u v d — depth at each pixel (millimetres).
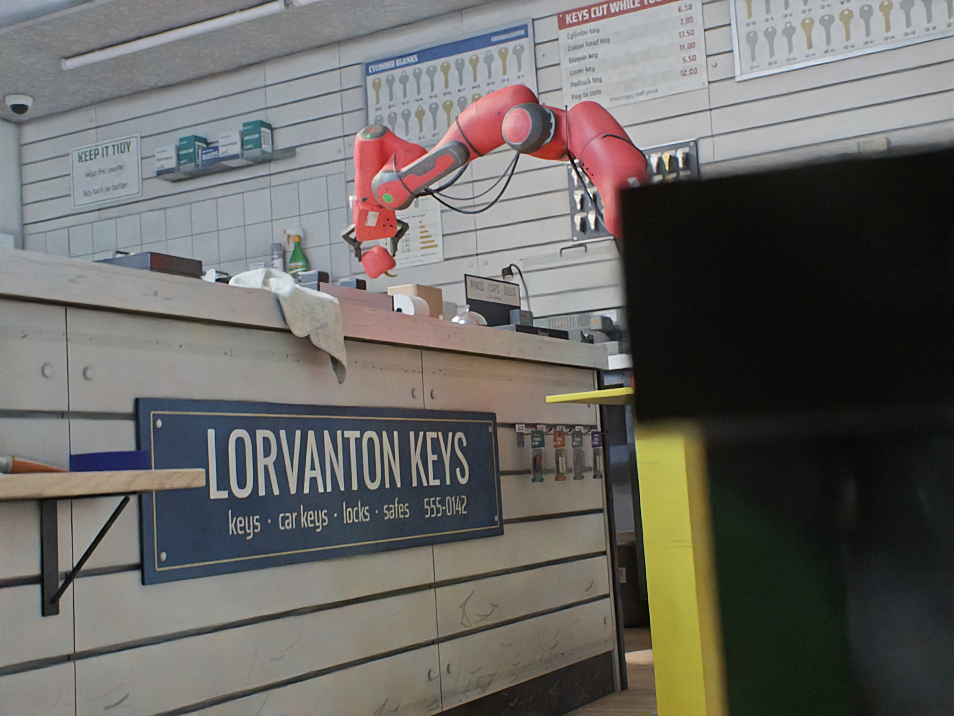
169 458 1826
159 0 5102
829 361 242
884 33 4565
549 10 5203
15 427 1605
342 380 2144
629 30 5027
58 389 1671
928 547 282
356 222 3103
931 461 287
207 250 5962
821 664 271
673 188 252
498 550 2673
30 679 1586
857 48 4606
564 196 5119
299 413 2106
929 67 4494
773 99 4745
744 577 289
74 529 1671
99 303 1701
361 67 5604
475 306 3022
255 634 1964
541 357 2872
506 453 2752
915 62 4517
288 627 2035
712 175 251
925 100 4493
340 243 5614
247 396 2006
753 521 286
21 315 1632
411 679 2331
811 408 242
